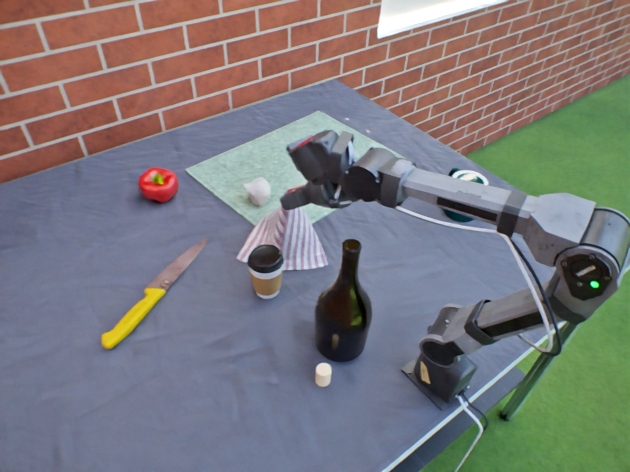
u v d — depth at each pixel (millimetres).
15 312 900
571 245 498
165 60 1314
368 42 1745
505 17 2182
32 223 1072
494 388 1448
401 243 1072
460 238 1091
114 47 1212
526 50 2467
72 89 1208
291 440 749
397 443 752
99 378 811
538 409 1643
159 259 1009
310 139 664
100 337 868
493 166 2660
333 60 1691
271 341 876
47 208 1109
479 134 2686
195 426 759
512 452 1535
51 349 847
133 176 1206
